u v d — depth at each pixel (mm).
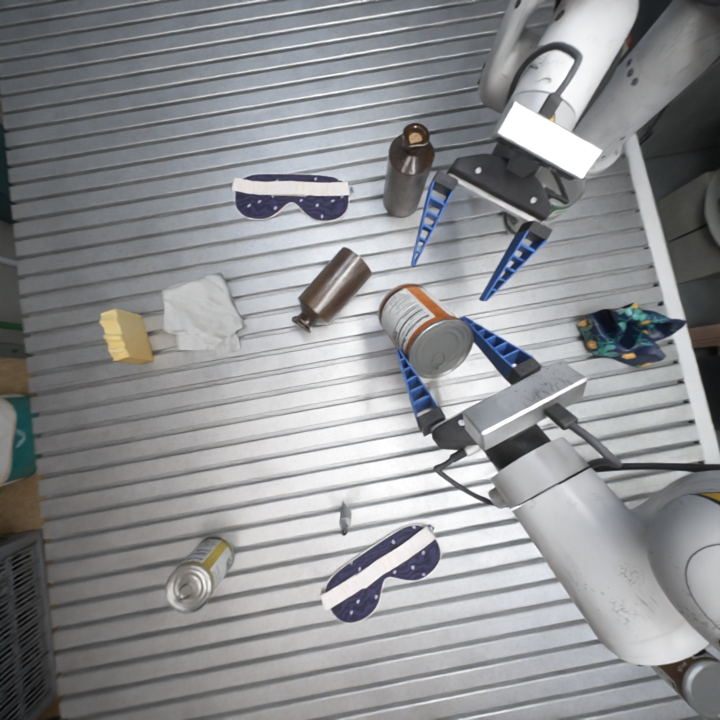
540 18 586
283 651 499
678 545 142
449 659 499
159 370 538
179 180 560
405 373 343
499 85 361
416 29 590
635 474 534
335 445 536
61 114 569
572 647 504
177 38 581
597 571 196
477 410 223
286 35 582
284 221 554
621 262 550
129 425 526
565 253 551
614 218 556
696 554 136
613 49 278
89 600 512
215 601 506
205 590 432
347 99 573
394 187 478
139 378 533
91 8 586
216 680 496
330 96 580
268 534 513
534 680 498
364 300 544
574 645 507
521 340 539
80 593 505
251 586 507
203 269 547
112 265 548
